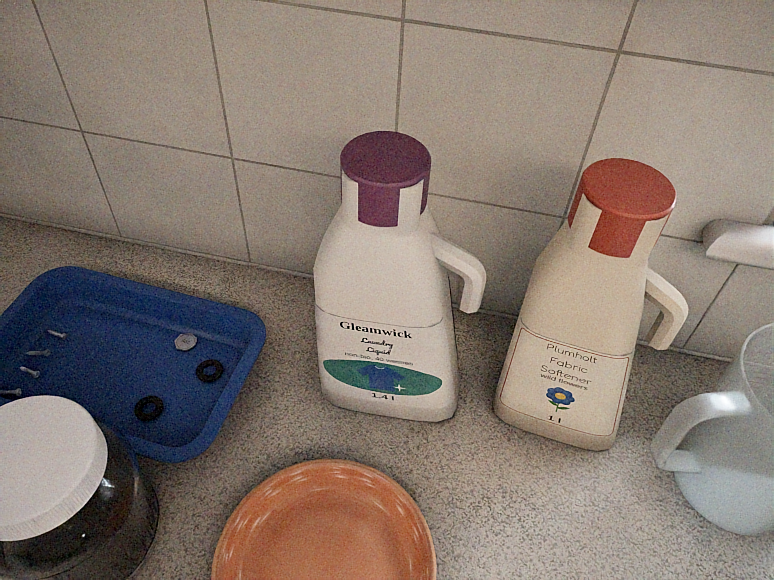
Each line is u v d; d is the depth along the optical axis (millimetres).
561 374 485
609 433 527
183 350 597
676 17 405
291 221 619
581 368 473
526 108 474
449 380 524
